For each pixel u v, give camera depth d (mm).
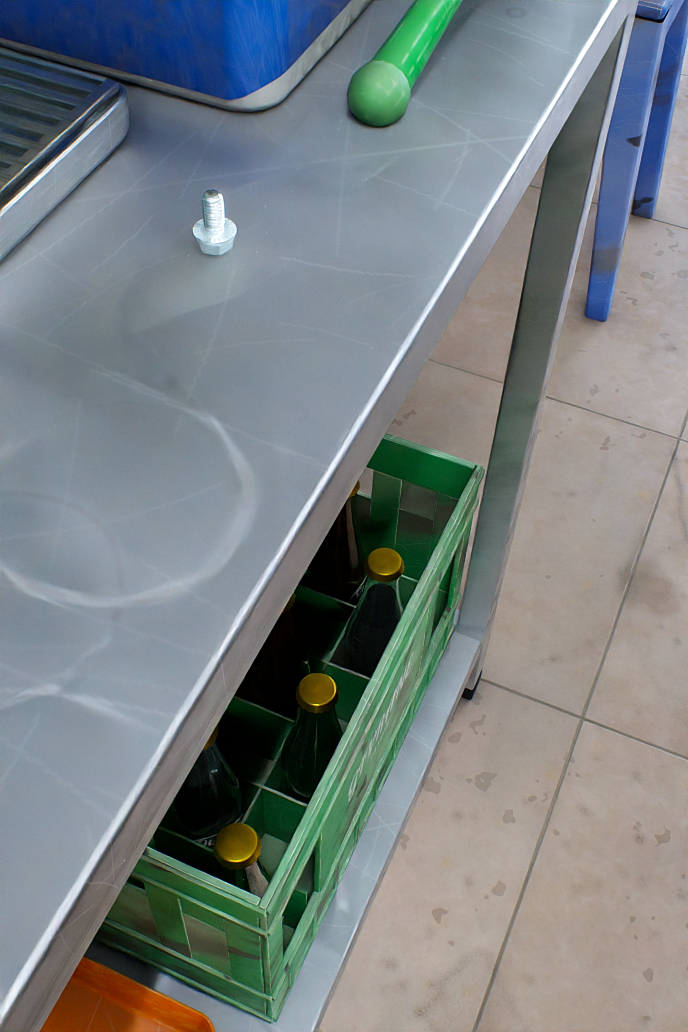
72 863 275
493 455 933
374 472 993
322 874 868
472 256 443
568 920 1074
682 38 1523
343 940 942
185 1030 886
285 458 360
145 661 311
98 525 340
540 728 1202
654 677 1247
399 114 475
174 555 334
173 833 891
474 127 483
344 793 842
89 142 438
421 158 467
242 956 793
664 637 1281
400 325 402
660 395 1527
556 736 1197
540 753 1184
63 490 349
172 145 467
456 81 506
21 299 404
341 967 930
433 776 1163
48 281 411
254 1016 902
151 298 407
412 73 477
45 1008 274
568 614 1296
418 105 493
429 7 485
